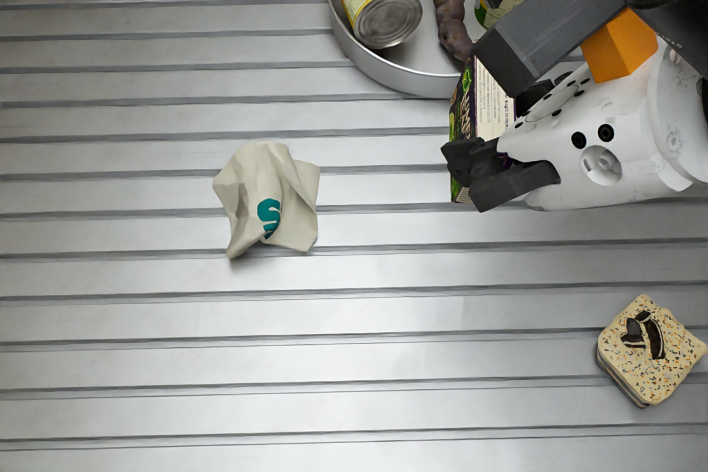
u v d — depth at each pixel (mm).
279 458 642
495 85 457
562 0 308
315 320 691
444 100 787
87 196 744
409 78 759
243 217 695
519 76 305
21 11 838
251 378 670
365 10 725
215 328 688
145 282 707
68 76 802
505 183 365
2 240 725
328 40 820
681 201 747
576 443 645
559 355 676
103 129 775
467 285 704
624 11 320
